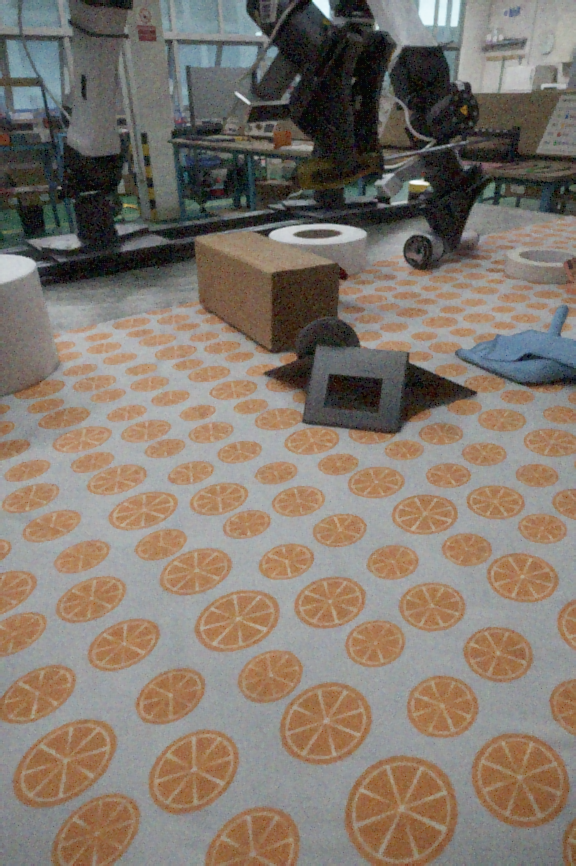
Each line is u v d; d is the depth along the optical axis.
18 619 0.324
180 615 0.324
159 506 0.411
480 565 0.353
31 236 5.561
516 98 3.196
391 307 0.776
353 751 0.255
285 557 0.363
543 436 0.482
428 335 0.685
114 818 0.234
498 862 0.218
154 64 5.456
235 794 0.241
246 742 0.260
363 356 0.512
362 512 0.400
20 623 0.322
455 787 0.241
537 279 0.858
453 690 0.280
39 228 5.670
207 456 0.466
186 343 0.680
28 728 0.268
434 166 0.925
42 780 0.248
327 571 0.352
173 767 0.251
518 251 0.921
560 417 0.509
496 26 10.689
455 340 0.670
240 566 0.357
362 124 0.653
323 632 0.312
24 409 0.544
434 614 0.321
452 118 0.836
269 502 0.412
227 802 0.238
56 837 0.228
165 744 0.260
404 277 0.899
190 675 0.291
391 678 0.287
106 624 0.320
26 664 0.298
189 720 0.270
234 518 0.398
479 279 0.881
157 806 0.237
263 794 0.241
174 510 0.407
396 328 0.708
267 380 0.587
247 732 0.264
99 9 0.766
